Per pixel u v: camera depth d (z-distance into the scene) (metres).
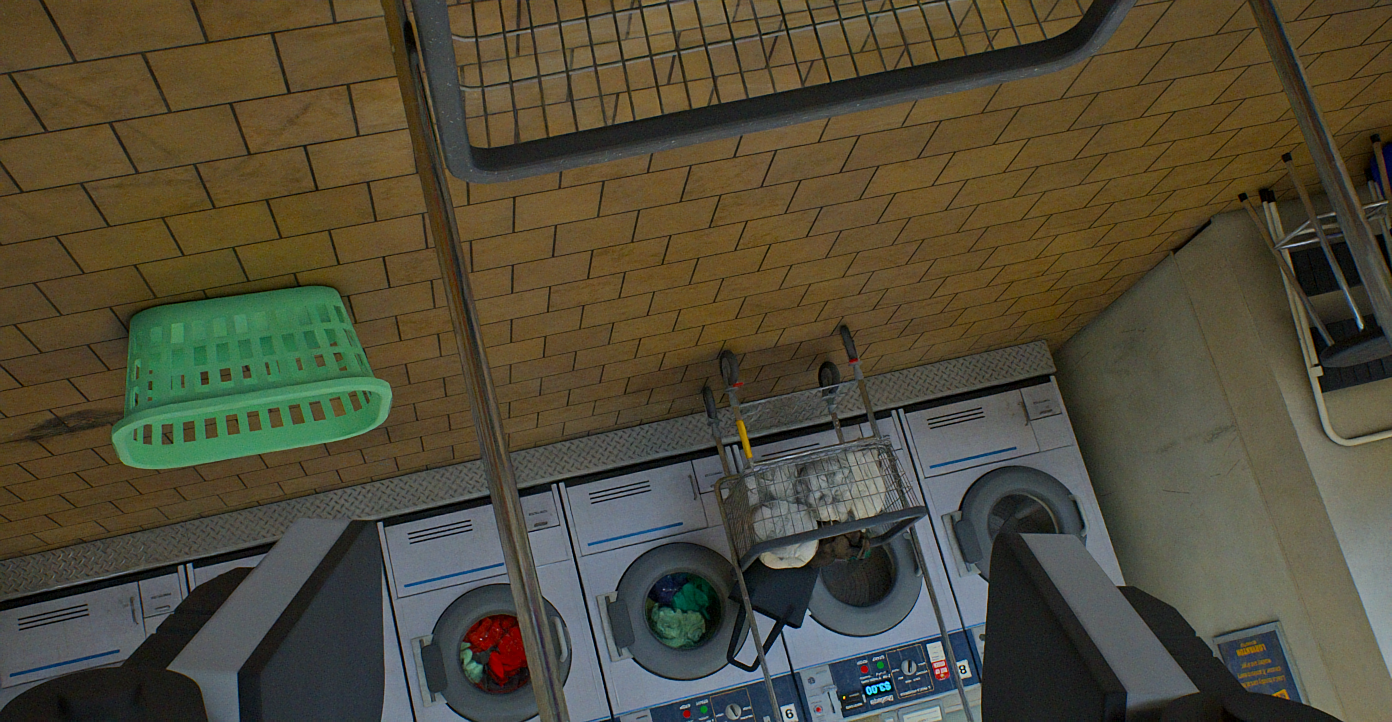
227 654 0.101
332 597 0.117
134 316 3.241
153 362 3.455
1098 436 5.779
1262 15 1.236
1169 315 5.061
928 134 3.395
